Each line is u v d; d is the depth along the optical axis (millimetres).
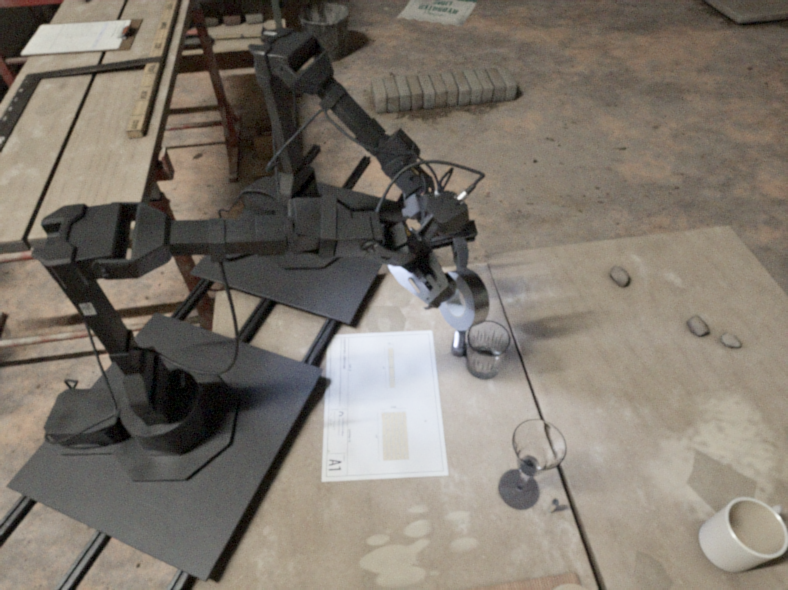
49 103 1486
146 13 1867
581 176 2586
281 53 843
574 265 1185
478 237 2320
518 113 2954
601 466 888
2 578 1470
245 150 2757
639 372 1005
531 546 809
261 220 646
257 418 923
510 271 1175
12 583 1461
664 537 815
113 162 1306
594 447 910
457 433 929
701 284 1144
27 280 2187
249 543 817
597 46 3456
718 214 2398
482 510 845
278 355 1007
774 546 742
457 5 3876
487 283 1153
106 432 856
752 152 2696
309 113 2978
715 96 3045
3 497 1614
